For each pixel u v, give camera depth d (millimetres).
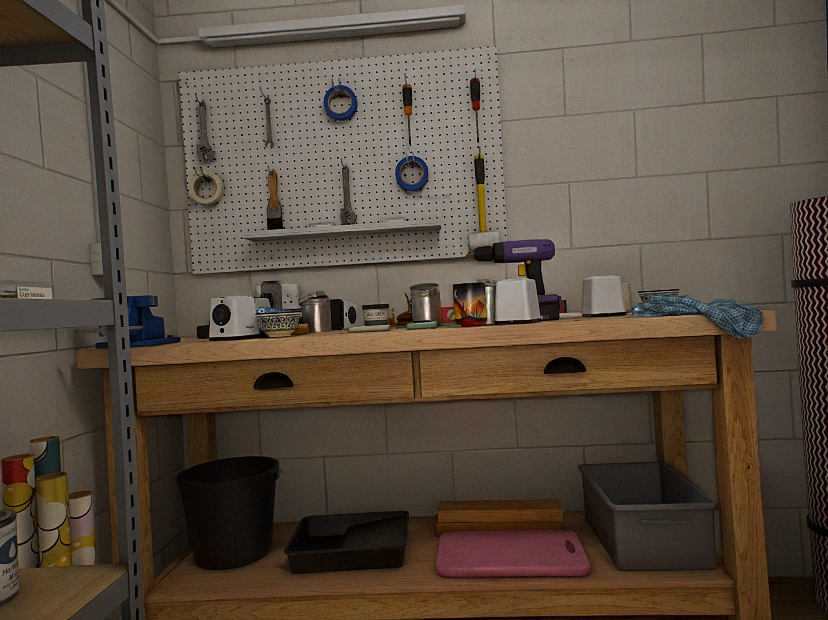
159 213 2019
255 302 1716
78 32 940
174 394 1534
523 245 1587
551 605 1491
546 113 2002
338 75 2021
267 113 2019
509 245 1591
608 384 1463
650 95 1979
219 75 2048
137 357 1481
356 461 2058
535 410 2016
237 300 1497
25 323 782
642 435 1995
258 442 2080
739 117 1962
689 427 1984
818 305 1707
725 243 1970
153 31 2069
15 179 1368
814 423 1738
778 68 1953
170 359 1476
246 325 1517
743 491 1435
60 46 1015
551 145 2002
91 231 1635
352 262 2026
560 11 1995
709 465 1982
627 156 1986
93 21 978
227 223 2053
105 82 998
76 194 1581
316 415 2065
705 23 1966
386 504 2053
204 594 1540
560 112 1999
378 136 2015
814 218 1704
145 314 1502
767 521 1973
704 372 1448
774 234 1960
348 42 2042
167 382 1535
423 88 2003
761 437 1970
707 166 1970
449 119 1999
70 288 1532
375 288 2046
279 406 1531
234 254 2052
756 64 1957
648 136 1981
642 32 1979
